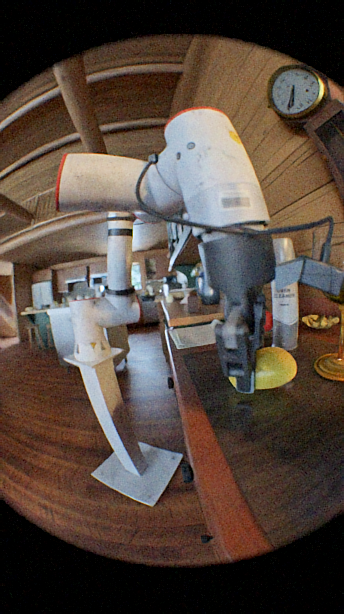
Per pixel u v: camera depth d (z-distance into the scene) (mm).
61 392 1408
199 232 140
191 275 1874
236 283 134
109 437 558
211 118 89
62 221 2437
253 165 594
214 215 122
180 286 2292
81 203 149
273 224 598
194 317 691
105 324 558
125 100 1495
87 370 522
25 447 482
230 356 128
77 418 1038
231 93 404
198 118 90
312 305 435
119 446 545
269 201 581
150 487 478
